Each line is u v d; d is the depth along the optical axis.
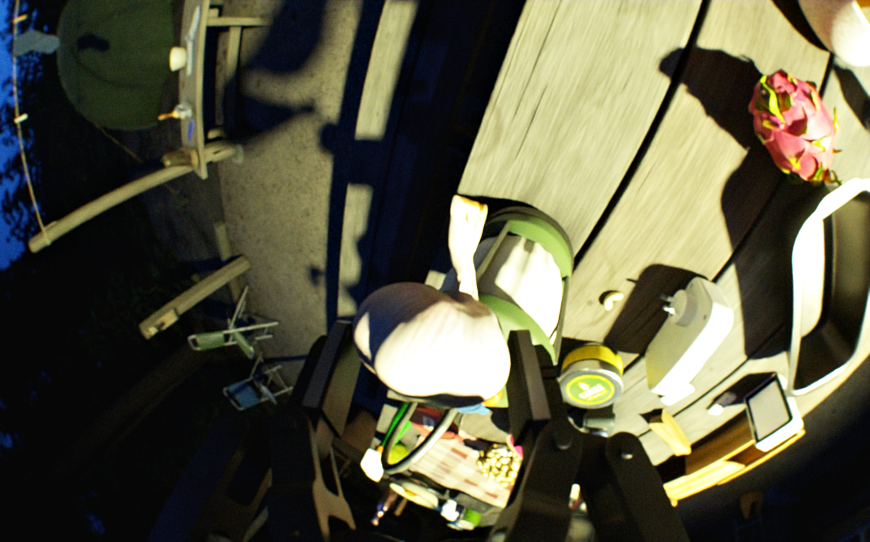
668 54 0.166
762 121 0.116
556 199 0.270
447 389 0.070
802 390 0.143
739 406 0.258
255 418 0.064
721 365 0.254
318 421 0.067
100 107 1.372
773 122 0.107
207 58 1.320
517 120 0.251
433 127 0.610
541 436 0.062
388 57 0.569
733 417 0.269
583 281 0.296
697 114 0.177
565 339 0.339
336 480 0.063
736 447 0.237
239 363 4.491
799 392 0.146
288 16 1.051
